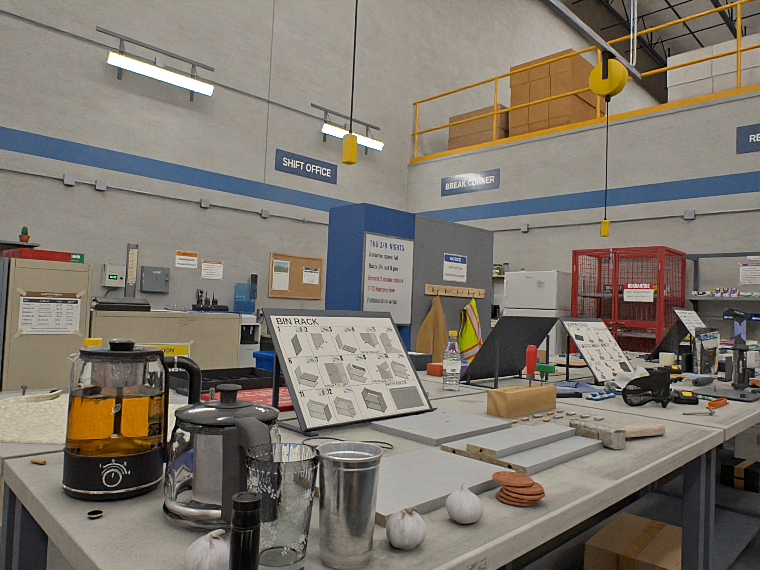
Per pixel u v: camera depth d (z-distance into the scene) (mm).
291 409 1494
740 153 5814
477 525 748
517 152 7793
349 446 674
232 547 484
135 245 6112
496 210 7986
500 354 2232
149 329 3163
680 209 6212
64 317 2847
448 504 754
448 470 945
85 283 2922
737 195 5815
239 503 484
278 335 1322
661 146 6400
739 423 1591
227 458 683
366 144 8398
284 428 1279
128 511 744
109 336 3007
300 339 1359
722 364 3110
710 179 6009
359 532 606
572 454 1109
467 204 8368
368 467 608
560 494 889
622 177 6706
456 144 9166
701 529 1452
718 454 3852
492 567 686
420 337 4828
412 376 1543
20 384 2708
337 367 1381
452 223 5168
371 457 608
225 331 3505
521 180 7719
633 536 2036
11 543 984
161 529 691
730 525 2519
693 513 1453
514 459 1032
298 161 7699
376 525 734
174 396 1632
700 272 6027
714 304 5909
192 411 720
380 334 1566
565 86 7806
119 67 5983
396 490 831
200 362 3384
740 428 1599
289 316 1383
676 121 6297
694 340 2966
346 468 600
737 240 5790
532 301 6622
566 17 3288
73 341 2879
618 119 6771
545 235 7402
